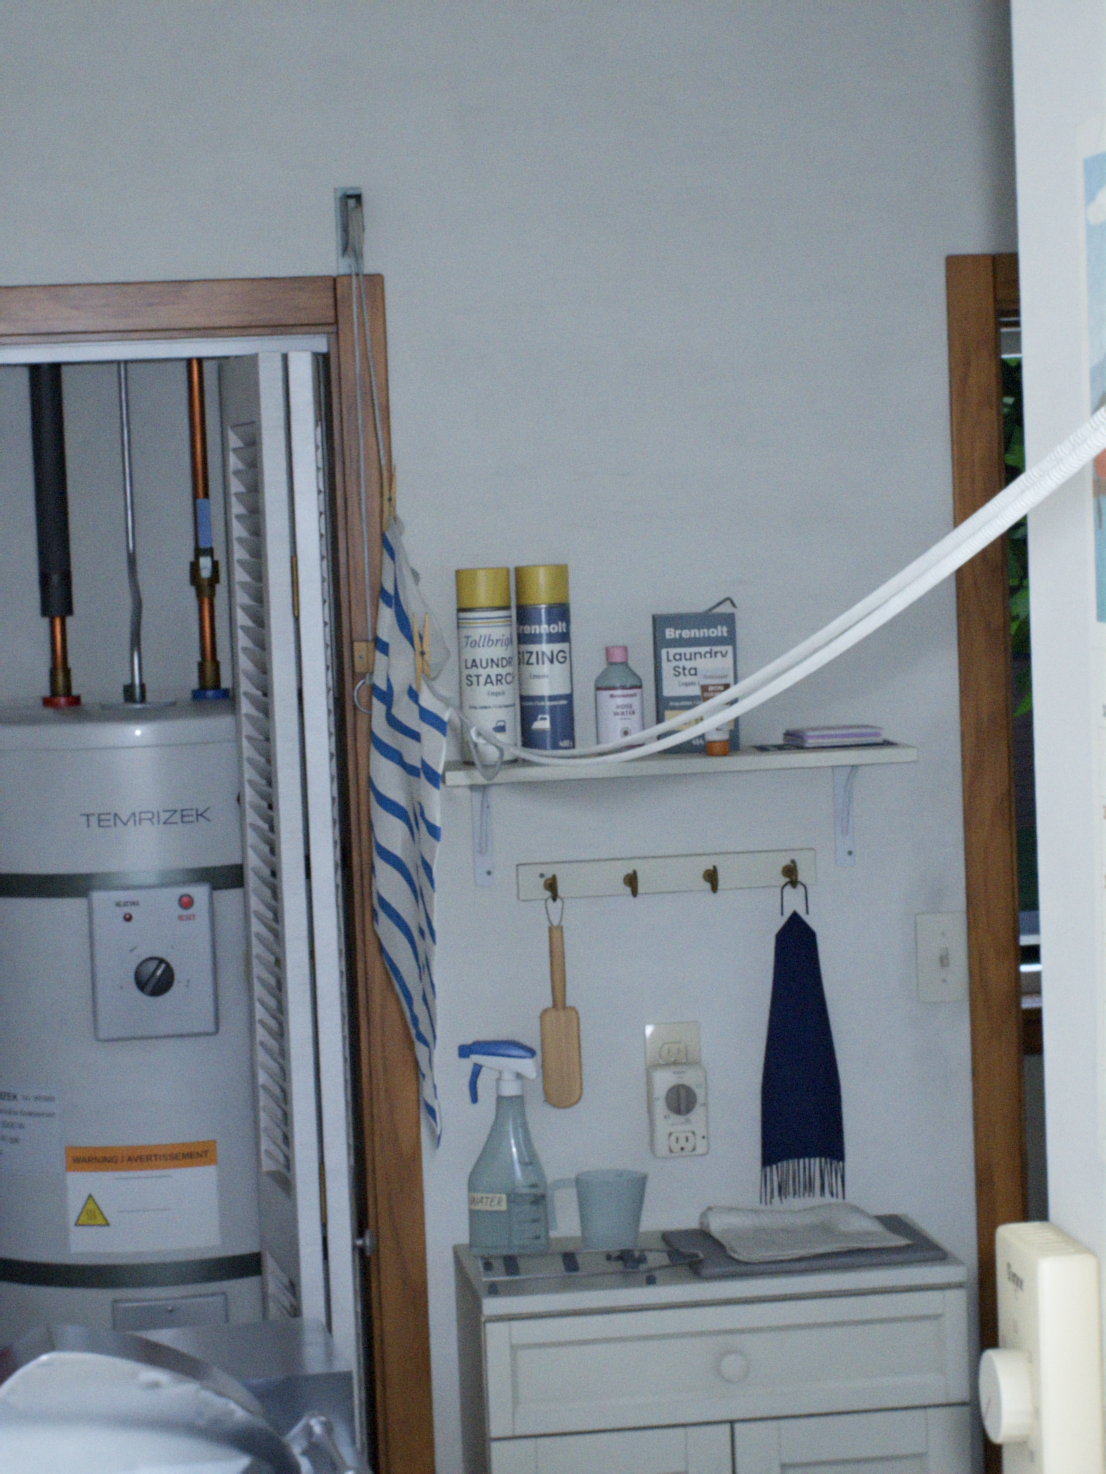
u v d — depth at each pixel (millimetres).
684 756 4414
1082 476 1518
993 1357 1577
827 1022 4526
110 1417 3547
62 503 4880
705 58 4490
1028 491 799
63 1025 4718
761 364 4524
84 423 5257
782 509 4539
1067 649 1554
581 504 4505
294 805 4255
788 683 1161
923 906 4596
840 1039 4593
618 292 4494
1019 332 6007
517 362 4483
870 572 4559
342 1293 4299
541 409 4490
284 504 4231
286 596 4238
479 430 4482
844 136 4519
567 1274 4246
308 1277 4292
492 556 4494
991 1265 4623
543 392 4489
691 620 4448
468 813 4510
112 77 4394
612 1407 4245
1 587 5256
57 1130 4732
